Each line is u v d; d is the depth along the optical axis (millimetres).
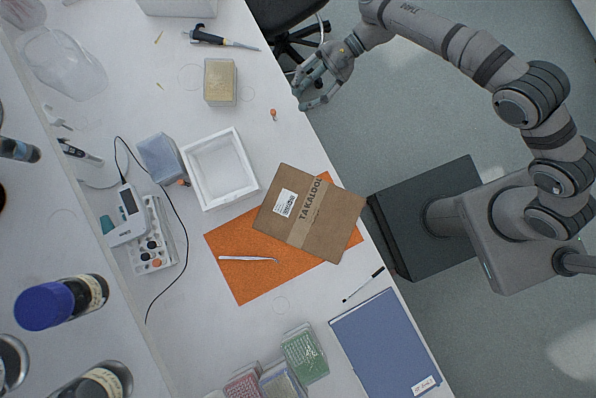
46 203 513
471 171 1658
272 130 1061
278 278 1025
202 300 1023
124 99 1068
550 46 2017
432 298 1908
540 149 699
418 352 987
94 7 1090
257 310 1021
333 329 970
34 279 505
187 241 1033
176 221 1040
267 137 1060
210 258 1032
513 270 1024
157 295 1024
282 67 2006
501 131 1979
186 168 965
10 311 501
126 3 1091
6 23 1085
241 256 1017
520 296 1910
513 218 935
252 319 1019
